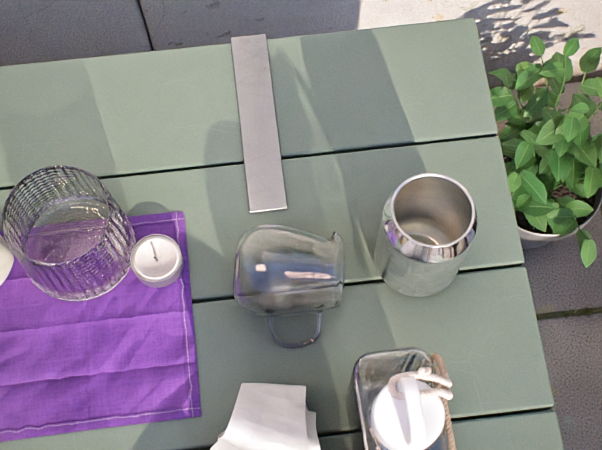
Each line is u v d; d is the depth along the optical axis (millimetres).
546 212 1141
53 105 832
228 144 818
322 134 820
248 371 754
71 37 1210
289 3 1192
